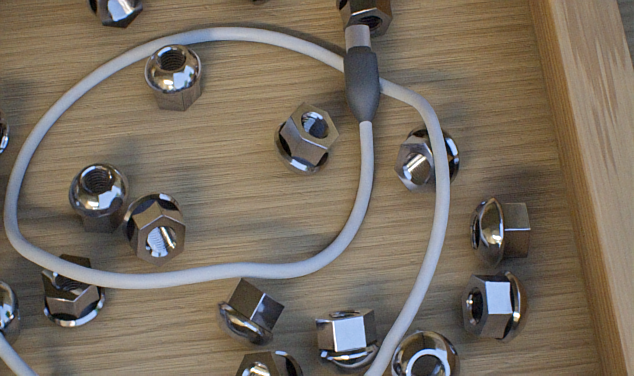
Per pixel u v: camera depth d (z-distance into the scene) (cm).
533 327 60.0
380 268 62.0
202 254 62.8
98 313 60.7
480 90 67.0
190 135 66.5
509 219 60.4
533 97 66.6
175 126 66.8
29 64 69.4
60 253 63.3
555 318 60.1
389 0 68.4
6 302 59.2
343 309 59.3
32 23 70.9
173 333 60.7
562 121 62.7
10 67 69.4
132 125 67.0
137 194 64.8
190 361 60.0
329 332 57.8
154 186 65.0
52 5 71.4
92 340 60.8
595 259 57.6
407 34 69.1
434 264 59.4
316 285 61.7
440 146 61.5
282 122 64.7
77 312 60.0
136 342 60.6
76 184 62.8
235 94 67.7
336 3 68.6
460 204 63.5
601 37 62.2
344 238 62.1
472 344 59.7
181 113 67.2
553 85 64.3
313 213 63.7
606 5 63.1
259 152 65.7
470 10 69.7
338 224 63.3
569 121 61.0
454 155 62.8
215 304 61.4
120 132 66.8
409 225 63.1
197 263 62.6
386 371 59.2
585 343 59.4
